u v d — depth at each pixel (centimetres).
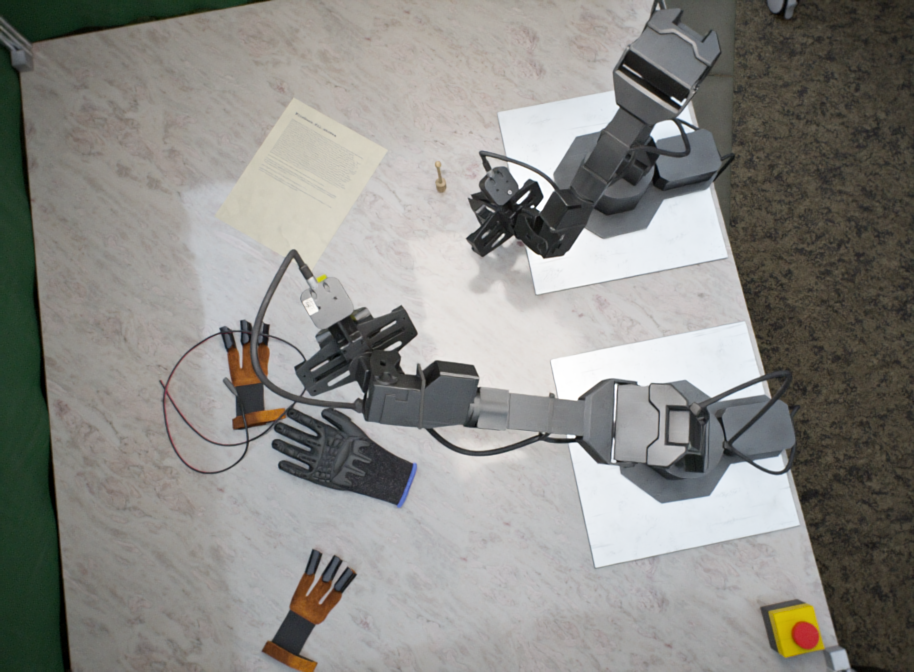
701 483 115.1
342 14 132.3
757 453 111.5
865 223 217.9
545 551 114.8
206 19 132.1
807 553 114.8
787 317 212.5
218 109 128.8
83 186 126.1
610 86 129.6
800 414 207.3
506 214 104.7
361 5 132.6
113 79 129.9
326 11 132.4
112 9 127.6
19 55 127.8
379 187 126.1
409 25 131.9
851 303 213.3
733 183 220.2
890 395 208.3
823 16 230.6
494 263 123.6
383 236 124.5
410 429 118.4
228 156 127.2
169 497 116.3
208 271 123.3
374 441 117.0
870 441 205.9
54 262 123.6
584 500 115.4
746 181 220.4
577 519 115.7
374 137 127.8
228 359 120.3
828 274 215.0
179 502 116.2
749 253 216.2
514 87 129.6
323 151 127.3
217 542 115.1
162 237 124.4
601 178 92.4
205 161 127.0
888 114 224.4
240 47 131.1
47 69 130.3
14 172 124.1
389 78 129.9
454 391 70.5
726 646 112.2
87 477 116.9
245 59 130.6
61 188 126.1
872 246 216.5
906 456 205.1
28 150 127.4
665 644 112.2
